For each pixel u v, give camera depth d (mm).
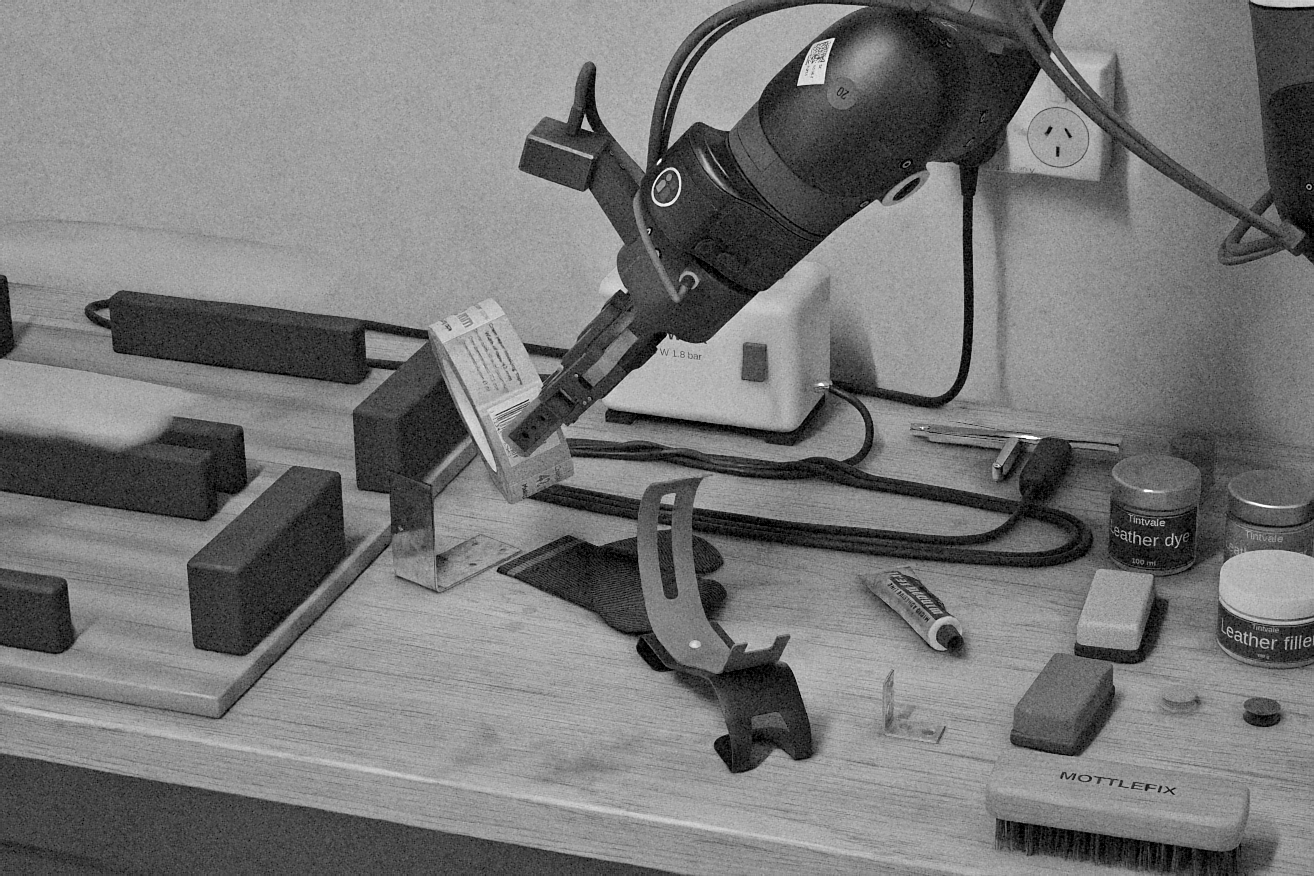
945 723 1929
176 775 1939
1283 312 2274
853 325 2390
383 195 2480
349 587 2101
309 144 2485
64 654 1990
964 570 2112
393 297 2513
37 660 1984
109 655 1988
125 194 2559
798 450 2286
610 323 1918
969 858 1791
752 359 2263
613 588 2083
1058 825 1774
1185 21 2215
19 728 1966
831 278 2381
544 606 2073
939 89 1816
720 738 1912
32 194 2588
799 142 1826
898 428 2318
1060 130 2238
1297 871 1774
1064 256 2313
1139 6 2222
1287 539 2061
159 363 2406
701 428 2323
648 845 1843
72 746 1957
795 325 2253
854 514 2191
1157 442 2291
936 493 2206
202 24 2475
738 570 2116
